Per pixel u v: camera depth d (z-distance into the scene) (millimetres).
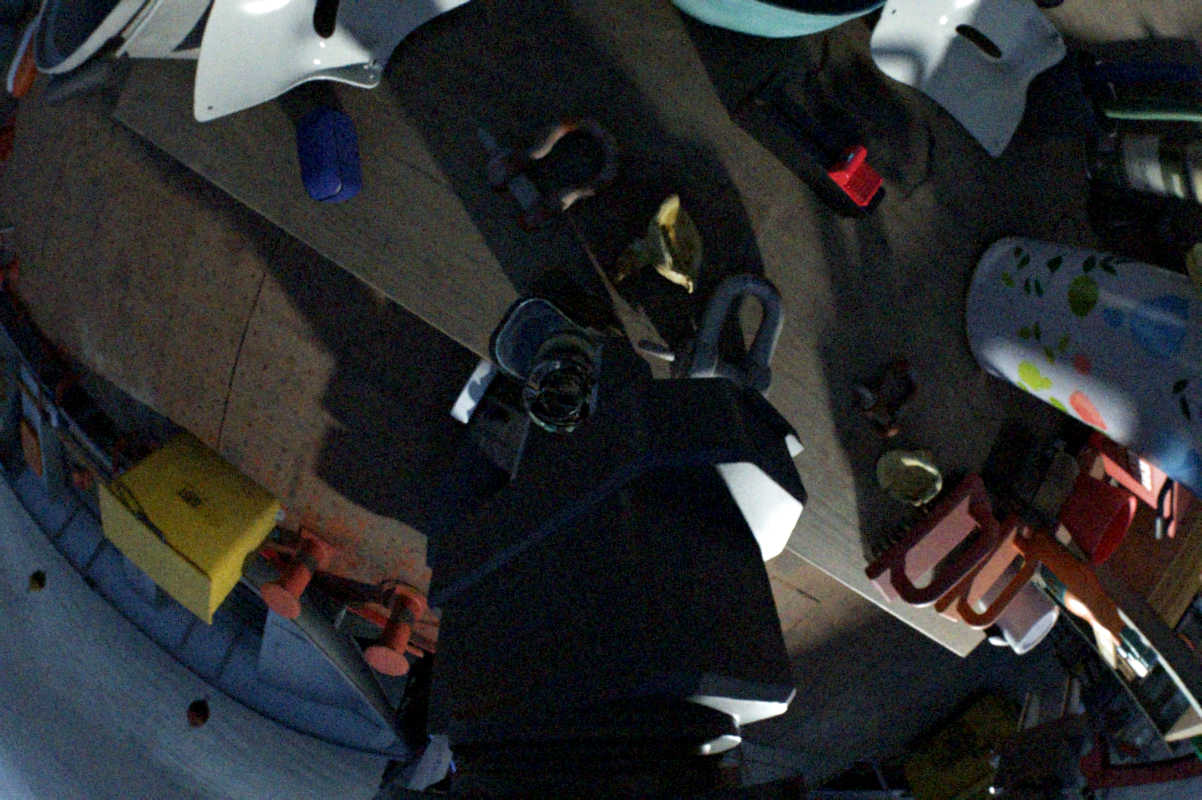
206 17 119
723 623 74
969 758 1885
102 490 783
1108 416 182
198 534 987
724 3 161
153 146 807
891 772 2791
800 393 341
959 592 406
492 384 1093
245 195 253
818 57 240
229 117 224
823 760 2307
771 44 237
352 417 1231
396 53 227
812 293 310
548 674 73
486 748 73
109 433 1422
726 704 70
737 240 294
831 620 1687
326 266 1056
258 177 249
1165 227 178
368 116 244
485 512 124
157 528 846
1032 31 133
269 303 1077
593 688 66
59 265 865
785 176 277
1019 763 226
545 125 258
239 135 232
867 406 330
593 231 288
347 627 1594
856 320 320
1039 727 235
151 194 873
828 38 233
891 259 301
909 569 377
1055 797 158
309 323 1112
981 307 292
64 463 1784
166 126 212
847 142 265
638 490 86
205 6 110
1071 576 353
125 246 919
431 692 102
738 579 87
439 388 1214
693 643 66
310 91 229
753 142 267
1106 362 173
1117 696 1519
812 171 251
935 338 327
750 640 77
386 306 1114
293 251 1028
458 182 269
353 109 240
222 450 1245
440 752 469
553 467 107
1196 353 99
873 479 379
